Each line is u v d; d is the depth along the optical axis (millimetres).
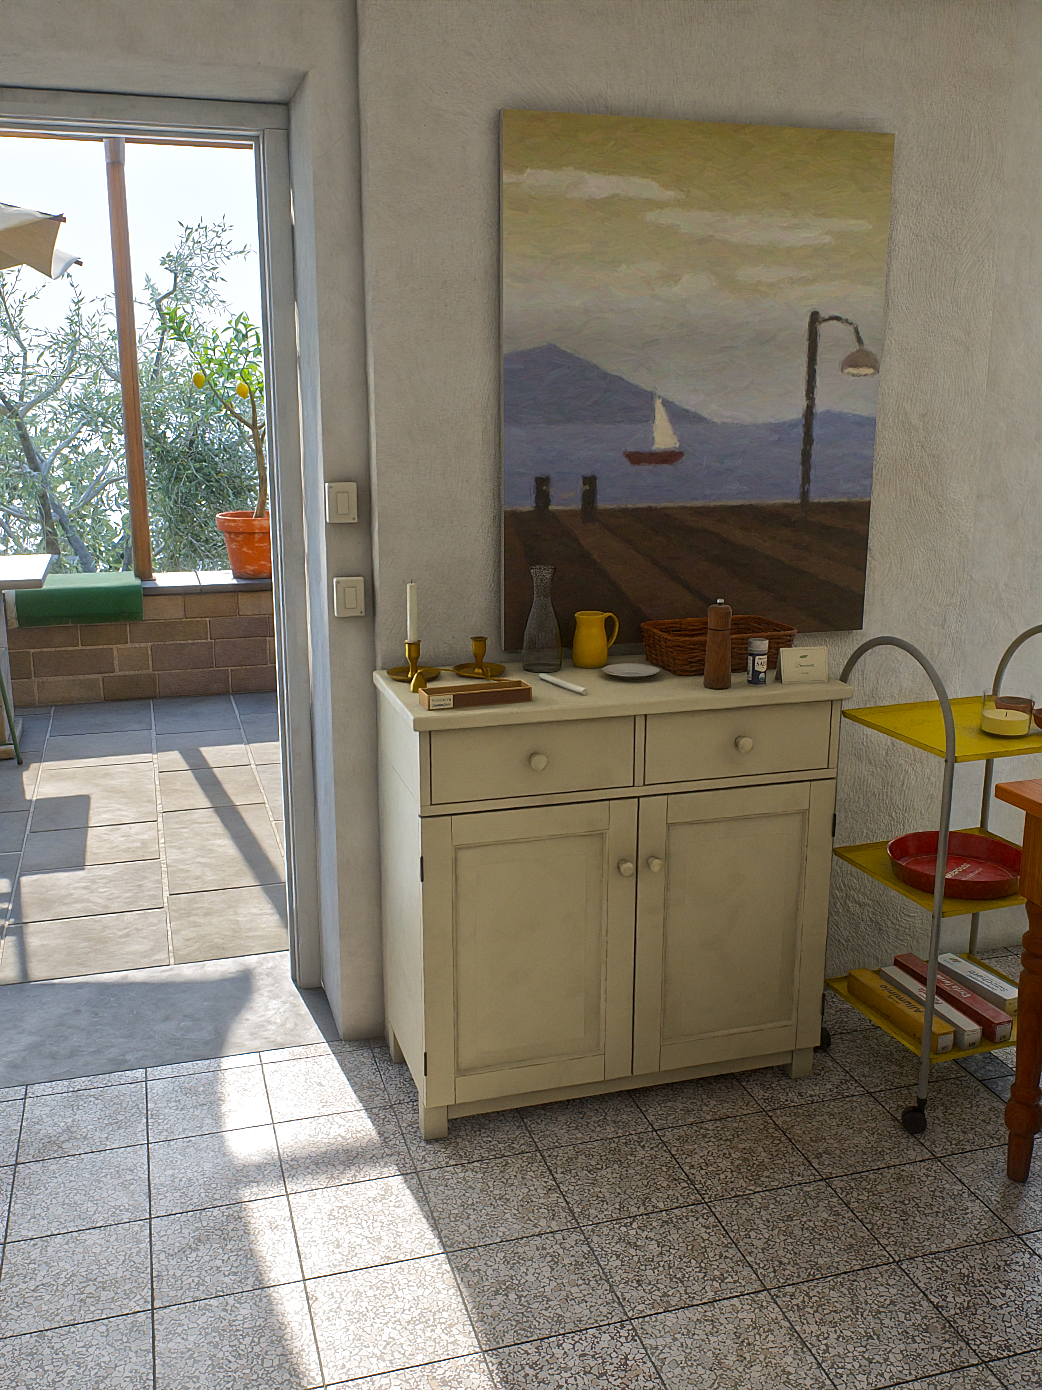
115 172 5816
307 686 3093
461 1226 2353
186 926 3642
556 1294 2179
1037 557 3261
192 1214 2385
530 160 2575
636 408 2758
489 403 2694
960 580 3132
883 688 3134
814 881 2716
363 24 2470
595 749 2498
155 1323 2109
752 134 2694
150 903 3802
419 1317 2125
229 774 5046
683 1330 2096
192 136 2801
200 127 2761
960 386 3005
